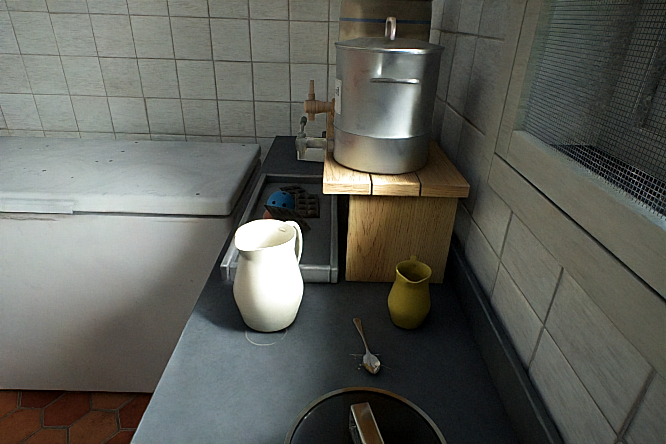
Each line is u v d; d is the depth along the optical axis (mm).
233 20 1583
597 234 387
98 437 1439
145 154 1526
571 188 431
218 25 1591
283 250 626
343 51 691
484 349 643
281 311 657
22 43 1623
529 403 498
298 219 972
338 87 729
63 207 1165
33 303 1368
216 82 1688
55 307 1375
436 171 767
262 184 1183
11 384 1542
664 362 307
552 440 450
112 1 1555
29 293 1349
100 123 1766
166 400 563
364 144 723
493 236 674
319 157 1473
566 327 462
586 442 422
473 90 790
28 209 1168
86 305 1371
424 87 689
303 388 588
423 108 708
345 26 919
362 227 769
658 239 316
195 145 1645
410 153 734
